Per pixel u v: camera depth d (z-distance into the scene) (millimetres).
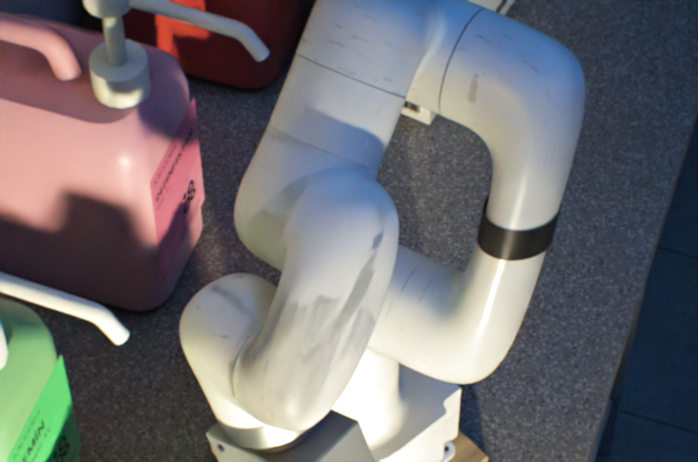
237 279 1302
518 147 1317
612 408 2638
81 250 1706
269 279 1791
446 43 1318
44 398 1511
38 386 1491
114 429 1699
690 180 3018
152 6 1509
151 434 1696
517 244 1353
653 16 1982
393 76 1260
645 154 1878
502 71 1306
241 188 1295
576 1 1993
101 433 1696
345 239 1232
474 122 1332
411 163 1870
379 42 1248
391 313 1420
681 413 2775
